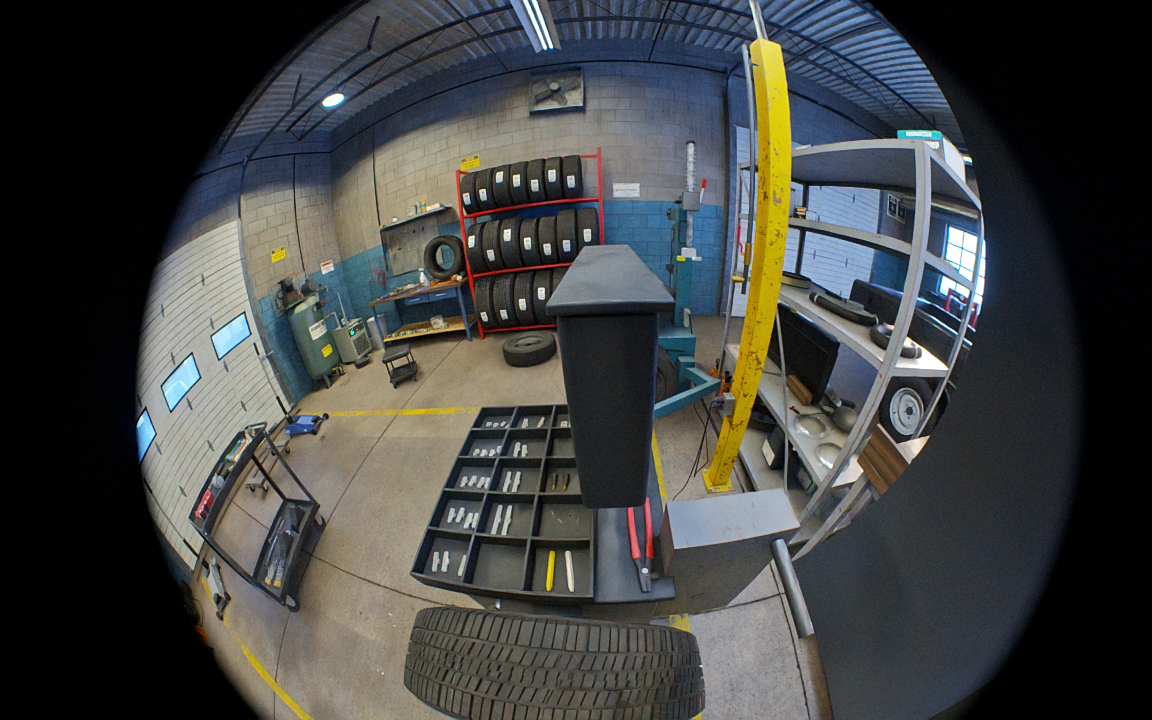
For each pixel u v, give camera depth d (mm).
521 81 2221
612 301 220
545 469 742
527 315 3578
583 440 314
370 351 3928
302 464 1766
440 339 4048
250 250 1297
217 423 1082
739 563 505
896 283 3799
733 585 597
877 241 559
